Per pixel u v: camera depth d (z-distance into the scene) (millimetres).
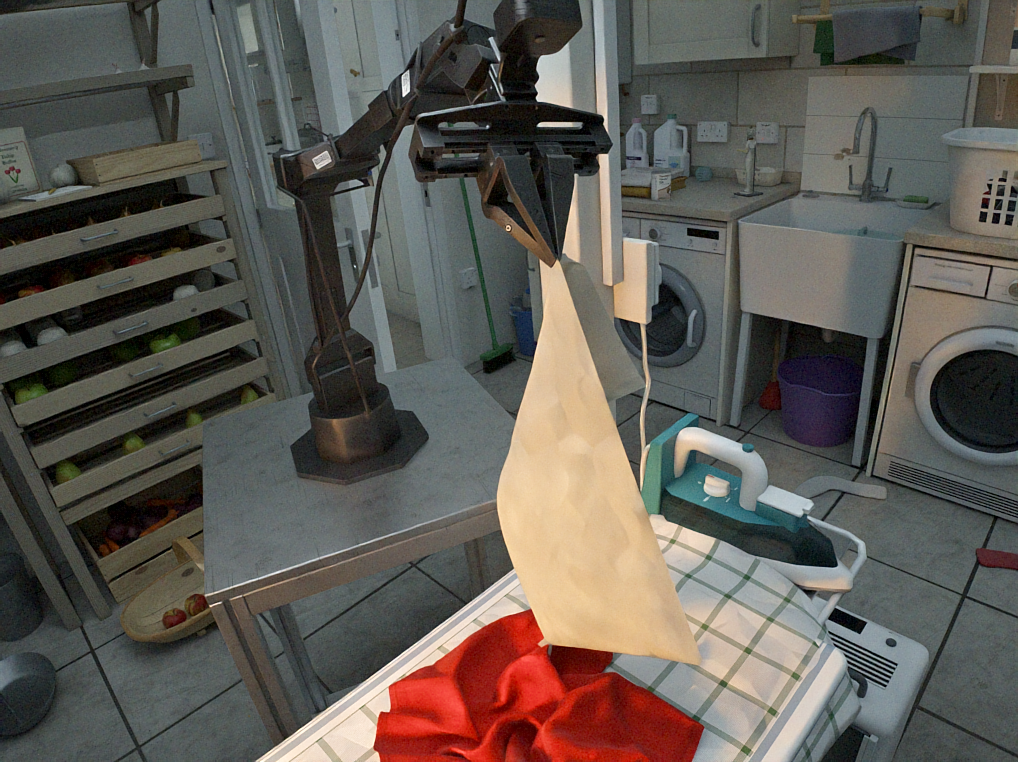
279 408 1134
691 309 2488
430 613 1876
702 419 2714
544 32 399
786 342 2748
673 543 775
